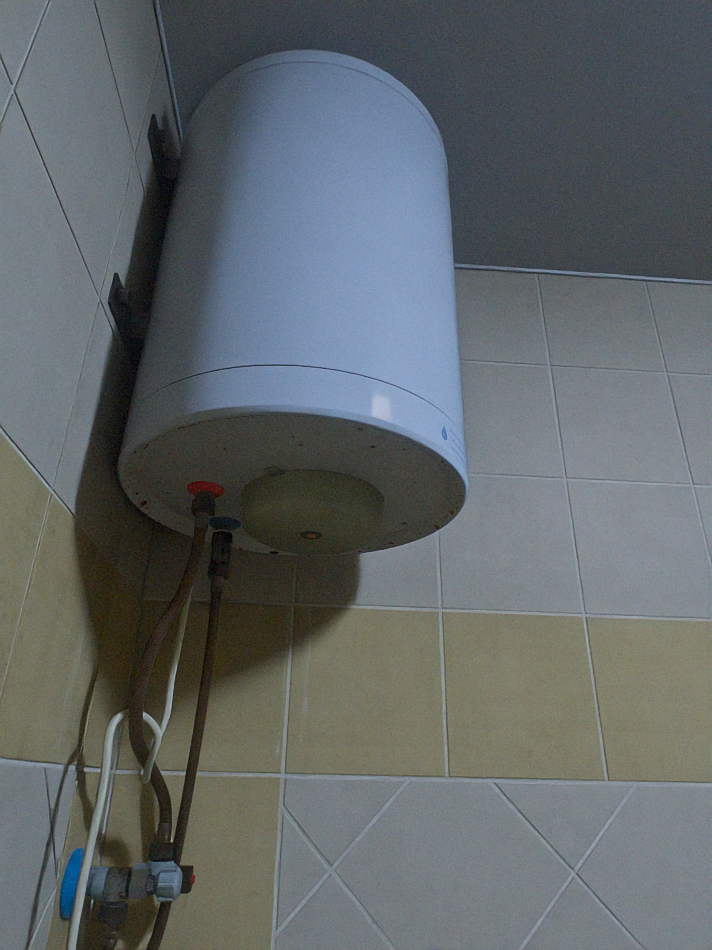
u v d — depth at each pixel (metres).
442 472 0.673
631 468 0.994
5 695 0.477
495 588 0.894
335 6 0.777
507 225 1.070
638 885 0.749
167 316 0.653
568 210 1.041
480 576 0.900
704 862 0.765
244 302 0.604
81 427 0.604
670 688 0.851
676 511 0.967
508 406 1.028
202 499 0.701
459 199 1.025
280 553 0.879
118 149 0.671
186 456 0.651
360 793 0.770
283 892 0.721
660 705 0.841
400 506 0.755
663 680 0.855
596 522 0.950
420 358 0.632
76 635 0.618
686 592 0.912
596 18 0.783
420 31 0.800
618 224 1.064
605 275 1.160
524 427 1.013
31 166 0.478
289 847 0.740
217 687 0.810
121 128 0.677
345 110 0.728
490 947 0.712
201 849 0.733
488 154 0.952
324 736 0.794
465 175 0.985
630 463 0.998
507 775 0.790
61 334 0.548
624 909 0.738
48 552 0.542
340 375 0.571
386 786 0.775
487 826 0.764
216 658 0.826
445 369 0.667
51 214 0.516
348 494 0.676
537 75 0.846
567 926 0.726
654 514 0.962
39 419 0.513
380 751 0.792
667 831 0.776
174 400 0.583
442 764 0.790
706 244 1.099
